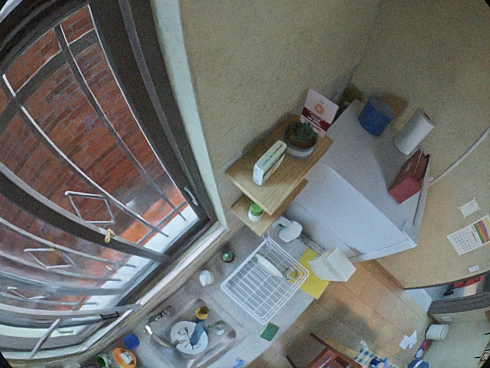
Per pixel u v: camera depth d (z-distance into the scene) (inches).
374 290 62.06
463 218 23.52
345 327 55.13
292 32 9.94
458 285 43.12
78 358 13.78
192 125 11.28
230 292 34.54
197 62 7.13
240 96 11.28
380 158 25.26
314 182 28.62
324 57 16.18
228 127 12.69
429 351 31.42
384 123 24.73
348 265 27.34
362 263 68.77
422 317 49.09
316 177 27.45
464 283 38.15
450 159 22.71
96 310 14.29
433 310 45.77
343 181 23.45
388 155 25.70
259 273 37.47
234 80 9.81
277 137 18.39
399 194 20.35
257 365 48.62
